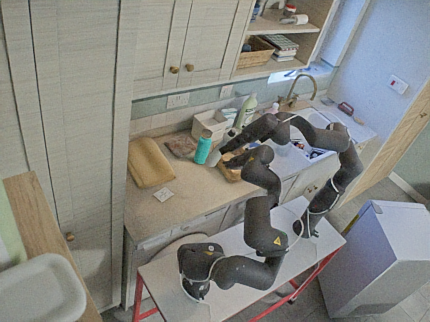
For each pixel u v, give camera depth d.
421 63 2.221
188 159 1.908
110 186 1.219
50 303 0.369
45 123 0.868
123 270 1.761
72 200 1.145
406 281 1.984
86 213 1.239
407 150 3.528
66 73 0.819
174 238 1.766
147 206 1.598
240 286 1.479
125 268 1.712
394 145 2.946
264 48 1.874
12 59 0.703
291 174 2.018
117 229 1.423
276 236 0.975
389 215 2.009
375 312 2.382
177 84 1.402
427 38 2.140
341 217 3.124
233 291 1.453
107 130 1.032
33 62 0.738
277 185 1.148
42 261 0.401
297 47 1.839
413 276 1.941
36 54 0.730
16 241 0.405
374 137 2.615
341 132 1.342
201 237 1.879
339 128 1.361
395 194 3.576
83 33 0.774
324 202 1.502
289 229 1.793
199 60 1.393
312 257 1.683
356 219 2.169
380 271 1.871
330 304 2.319
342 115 2.721
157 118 1.913
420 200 3.529
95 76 0.877
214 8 1.251
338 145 1.323
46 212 0.531
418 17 2.145
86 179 1.119
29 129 0.849
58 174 1.017
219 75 1.518
